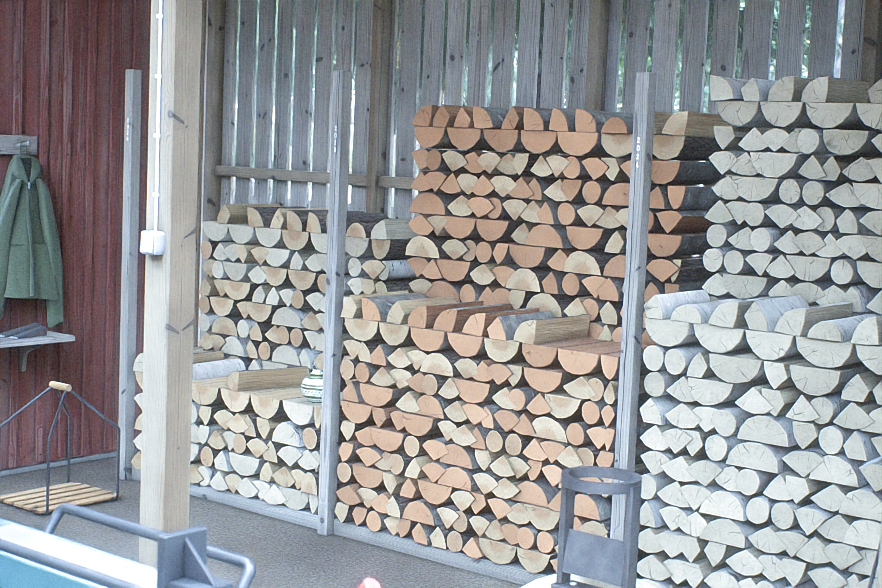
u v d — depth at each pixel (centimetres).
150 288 407.1
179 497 413.2
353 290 597.6
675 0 546.2
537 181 537.3
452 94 614.2
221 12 694.6
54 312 634.2
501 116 553.4
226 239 647.5
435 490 528.0
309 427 567.4
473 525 518.1
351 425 552.8
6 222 610.3
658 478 473.6
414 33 625.3
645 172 465.5
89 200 654.3
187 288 408.0
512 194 543.9
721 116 489.2
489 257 551.9
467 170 565.4
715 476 455.9
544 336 501.7
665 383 467.3
